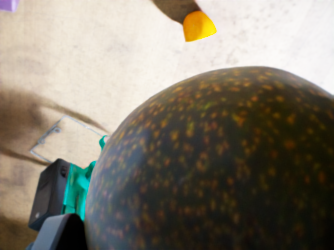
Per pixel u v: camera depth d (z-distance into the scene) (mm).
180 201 89
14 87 437
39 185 449
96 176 109
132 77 424
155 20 381
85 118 463
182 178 90
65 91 439
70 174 445
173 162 93
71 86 434
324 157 89
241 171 87
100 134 461
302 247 83
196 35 360
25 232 618
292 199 84
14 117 465
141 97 441
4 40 399
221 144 91
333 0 364
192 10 373
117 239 95
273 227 84
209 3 368
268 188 85
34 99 447
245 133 91
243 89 100
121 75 423
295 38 390
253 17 376
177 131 97
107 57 409
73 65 416
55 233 113
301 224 84
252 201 85
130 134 106
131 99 444
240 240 84
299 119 93
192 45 397
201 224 86
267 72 107
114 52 405
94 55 408
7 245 643
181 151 93
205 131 94
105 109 454
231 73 108
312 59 405
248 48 398
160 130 100
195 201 88
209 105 98
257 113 93
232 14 375
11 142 492
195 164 91
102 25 386
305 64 409
